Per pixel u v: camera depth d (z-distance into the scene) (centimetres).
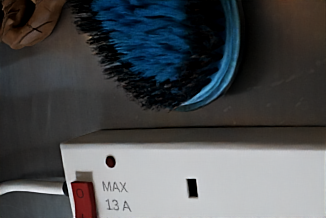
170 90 17.7
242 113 20.5
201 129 21.0
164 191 19.5
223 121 21.0
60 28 23.5
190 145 18.3
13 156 28.3
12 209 30.0
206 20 17.2
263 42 19.1
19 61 25.6
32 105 26.1
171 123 22.3
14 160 28.3
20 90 26.2
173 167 18.9
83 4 18.3
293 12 18.1
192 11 16.3
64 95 24.7
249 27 19.1
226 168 17.8
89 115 24.4
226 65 18.0
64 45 23.7
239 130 19.8
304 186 16.7
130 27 18.9
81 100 24.3
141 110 22.8
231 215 18.4
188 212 19.3
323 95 18.7
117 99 23.2
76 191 21.2
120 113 23.4
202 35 16.9
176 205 19.4
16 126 27.3
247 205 17.9
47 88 25.2
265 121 20.2
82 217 21.4
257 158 17.1
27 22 22.8
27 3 23.6
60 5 22.3
